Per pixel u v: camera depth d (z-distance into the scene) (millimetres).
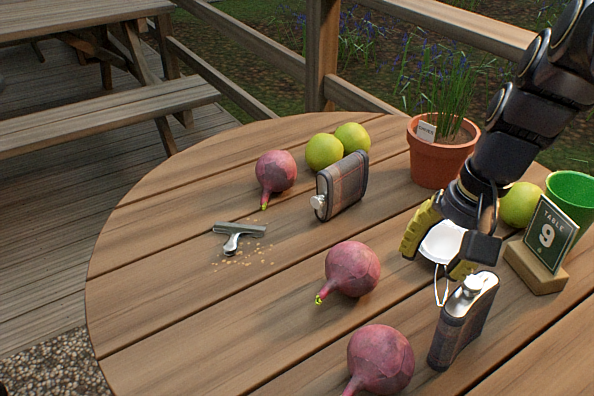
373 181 831
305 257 684
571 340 573
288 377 531
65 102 3039
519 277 654
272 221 743
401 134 961
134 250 689
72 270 1886
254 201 783
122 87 3223
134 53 2273
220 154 896
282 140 939
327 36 1704
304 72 1892
